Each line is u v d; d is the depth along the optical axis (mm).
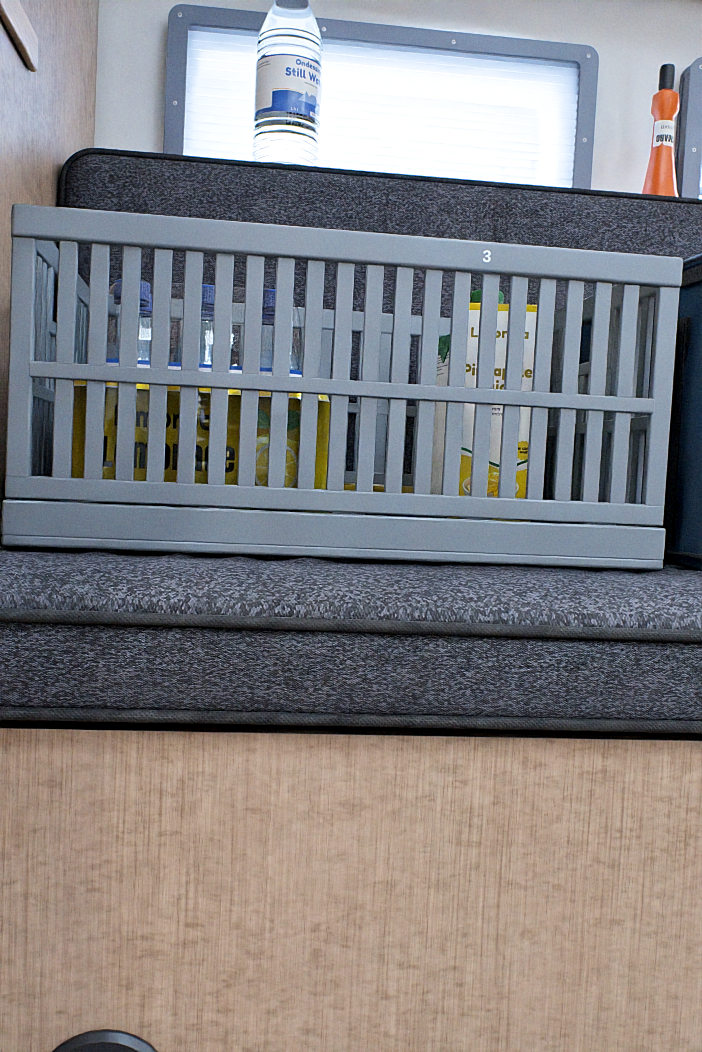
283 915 602
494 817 613
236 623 573
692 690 609
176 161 1109
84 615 563
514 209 1141
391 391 675
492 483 755
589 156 1383
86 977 591
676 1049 637
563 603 611
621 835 623
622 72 1416
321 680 582
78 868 586
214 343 659
